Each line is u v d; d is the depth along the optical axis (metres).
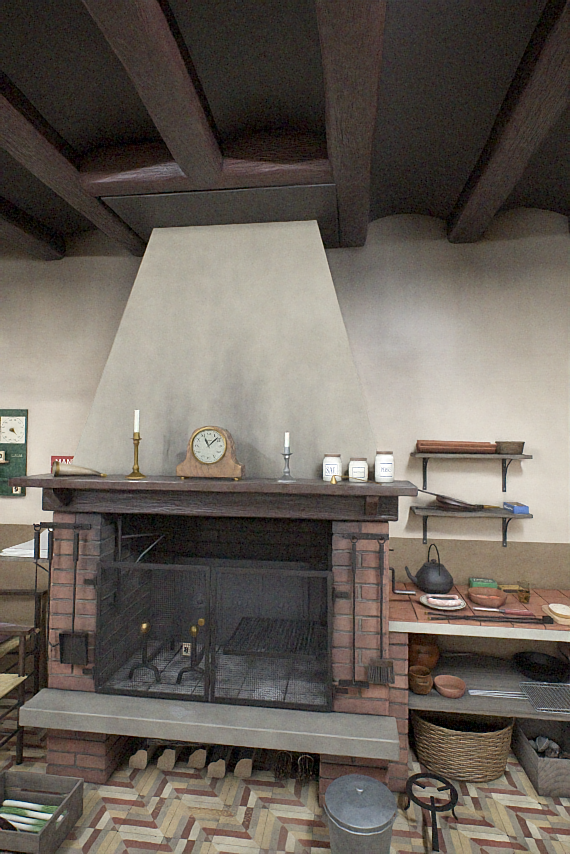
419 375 2.782
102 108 1.932
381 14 1.288
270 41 1.596
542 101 1.597
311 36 1.535
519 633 2.124
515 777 2.292
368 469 2.223
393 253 2.826
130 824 1.996
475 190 2.219
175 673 2.428
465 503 2.549
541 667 2.560
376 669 2.023
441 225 2.797
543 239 2.721
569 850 1.889
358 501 2.082
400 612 2.272
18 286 3.130
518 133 1.764
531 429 2.692
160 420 2.396
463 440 2.737
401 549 2.760
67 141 2.059
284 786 2.220
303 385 2.338
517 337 2.720
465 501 2.724
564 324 2.690
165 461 2.353
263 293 2.456
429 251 2.800
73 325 3.071
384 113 1.896
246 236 2.530
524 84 1.574
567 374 2.679
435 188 2.506
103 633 2.296
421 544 2.746
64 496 2.218
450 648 2.706
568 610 2.221
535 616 2.237
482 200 2.275
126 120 2.004
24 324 3.115
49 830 1.819
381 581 2.043
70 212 2.838
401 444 2.781
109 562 2.233
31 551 2.396
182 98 1.611
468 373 2.747
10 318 3.130
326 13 1.273
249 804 2.110
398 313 2.810
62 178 2.101
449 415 2.752
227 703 2.161
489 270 2.753
